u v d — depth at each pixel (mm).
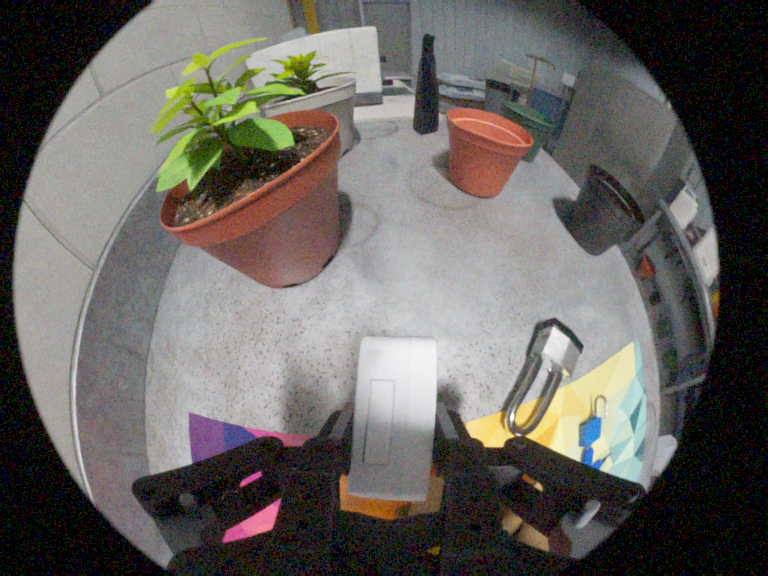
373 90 526
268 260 153
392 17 2216
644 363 102
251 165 137
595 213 153
